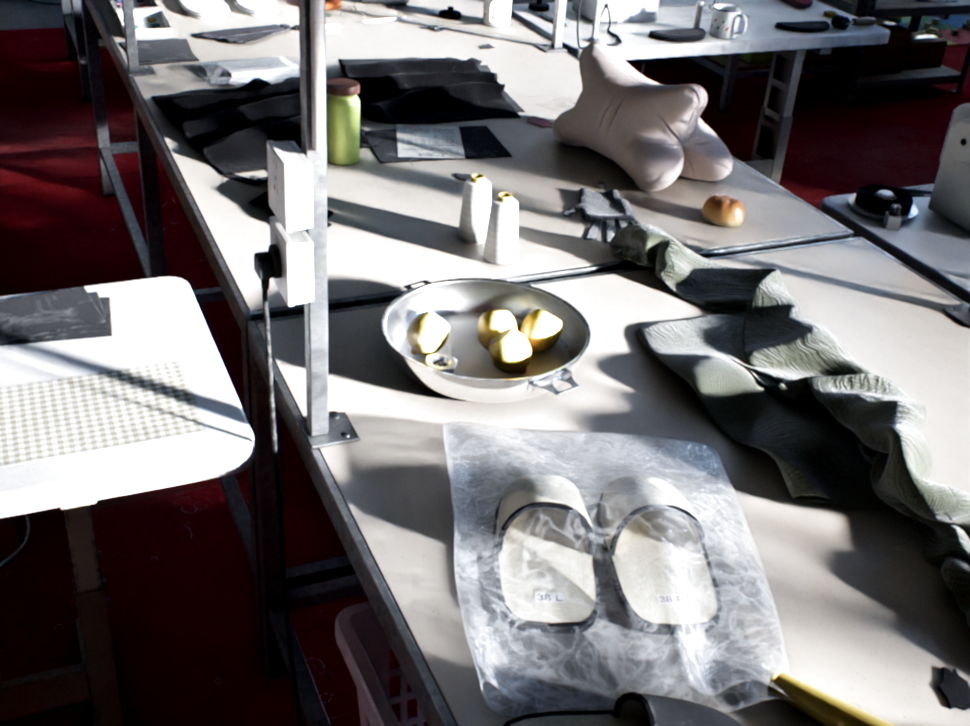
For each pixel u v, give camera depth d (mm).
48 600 2335
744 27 3531
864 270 2138
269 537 2017
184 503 2631
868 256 2194
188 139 2480
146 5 3437
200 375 1698
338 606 2372
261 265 1393
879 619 1319
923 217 2407
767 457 1588
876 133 5248
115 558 2456
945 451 1628
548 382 1624
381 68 2947
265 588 2074
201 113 2622
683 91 2325
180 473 1522
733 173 2534
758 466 1568
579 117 2532
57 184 4163
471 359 1757
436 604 1295
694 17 3619
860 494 1509
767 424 1619
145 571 2427
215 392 1661
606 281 2030
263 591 2092
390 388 1681
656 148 2377
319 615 2346
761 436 1591
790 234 2262
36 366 1691
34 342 1748
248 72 2862
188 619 2313
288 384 1673
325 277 1438
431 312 1750
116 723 1913
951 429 1680
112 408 1607
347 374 1707
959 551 1383
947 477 1573
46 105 4879
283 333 1801
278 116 2588
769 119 4118
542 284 2005
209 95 2651
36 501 1457
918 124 5402
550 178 2440
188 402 1632
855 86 5598
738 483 1531
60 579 2390
